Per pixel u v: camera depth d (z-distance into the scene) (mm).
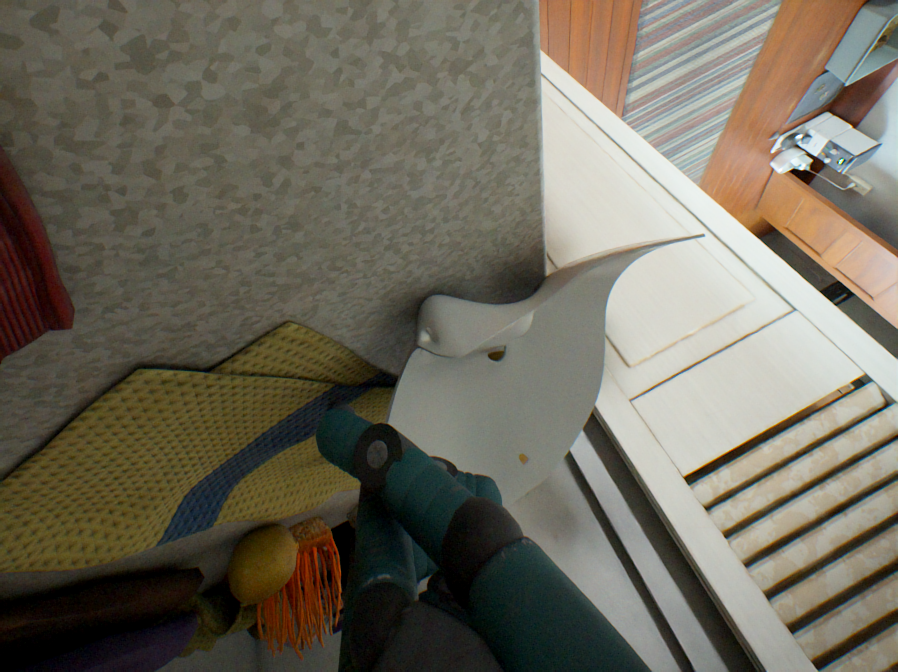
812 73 2446
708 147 2581
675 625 662
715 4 1685
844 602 613
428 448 212
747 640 575
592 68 1673
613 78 1768
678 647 679
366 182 119
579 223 981
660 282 866
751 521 686
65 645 289
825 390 706
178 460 196
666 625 695
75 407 140
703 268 862
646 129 2149
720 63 1993
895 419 673
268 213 113
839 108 2840
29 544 179
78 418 141
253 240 118
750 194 3554
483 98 114
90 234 96
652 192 988
